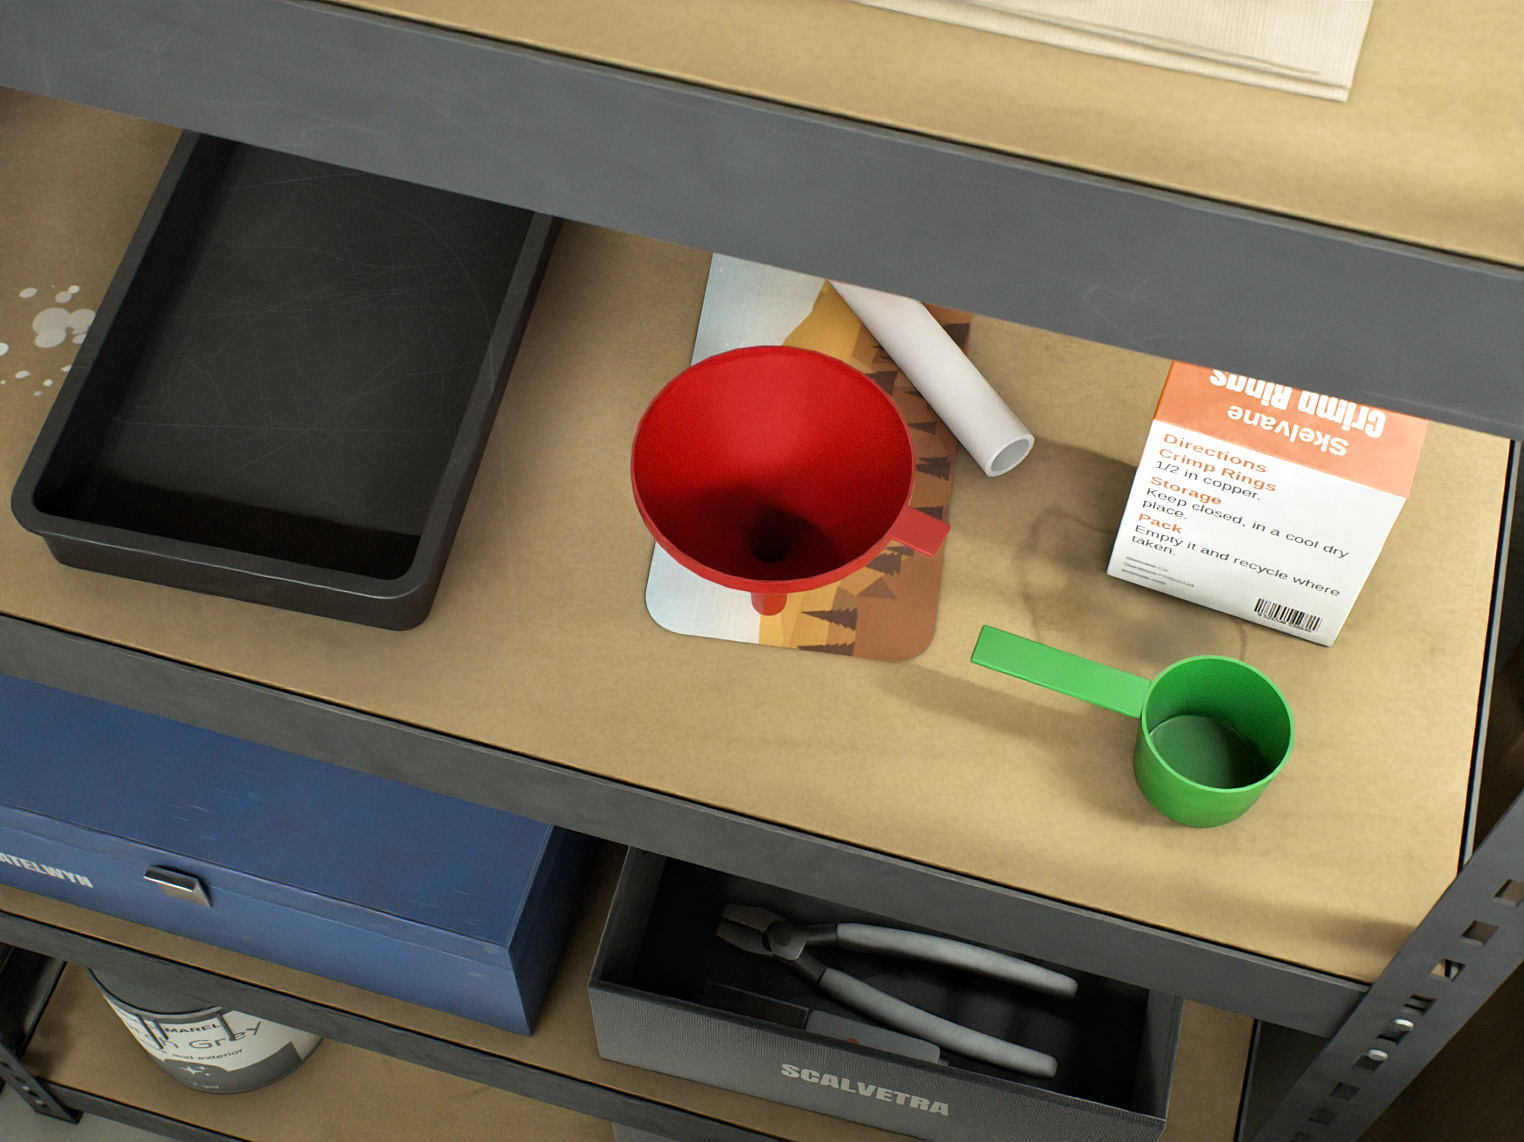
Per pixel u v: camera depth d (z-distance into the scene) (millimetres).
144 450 941
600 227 1014
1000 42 507
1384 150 491
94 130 1043
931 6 511
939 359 942
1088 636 901
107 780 1194
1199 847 851
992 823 855
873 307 962
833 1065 1166
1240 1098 1259
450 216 1013
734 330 981
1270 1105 1817
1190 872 845
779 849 866
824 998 1282
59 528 870
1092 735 877
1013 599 910
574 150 527
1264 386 822
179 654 891
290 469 937
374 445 944
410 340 974
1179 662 844
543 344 978
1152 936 833
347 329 977
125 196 1021
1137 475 848
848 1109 1228
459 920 1153
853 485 845
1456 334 492
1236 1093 1260
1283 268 490
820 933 1291
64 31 545
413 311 983
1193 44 500
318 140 554
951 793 862
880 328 960
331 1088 1715
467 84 518
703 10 512
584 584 911
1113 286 513
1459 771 870
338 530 921
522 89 514
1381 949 829
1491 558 923
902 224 516
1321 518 826
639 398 963
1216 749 872
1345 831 855
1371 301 491
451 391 960
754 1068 1206
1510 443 964
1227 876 845
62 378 965
